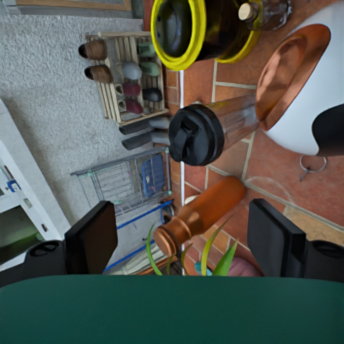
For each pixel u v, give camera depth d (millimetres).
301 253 70
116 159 1522
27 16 946
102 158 1555
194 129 235
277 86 171
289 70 160
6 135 1028
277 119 139
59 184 1405
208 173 556
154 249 2224
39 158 1243
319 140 131
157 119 1523
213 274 369
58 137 1268
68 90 1194
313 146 140
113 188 1646
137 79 1225
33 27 976
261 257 92
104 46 964
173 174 1858
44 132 1202
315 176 341
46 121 1186
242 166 454
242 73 363
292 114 128
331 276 52
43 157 1258
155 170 1857
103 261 96
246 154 432
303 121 126
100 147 1504
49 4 1005
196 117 236
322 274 53
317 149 143
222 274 365
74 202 1548
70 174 1413
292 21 278
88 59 1111
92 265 84
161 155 1880
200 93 458
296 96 123
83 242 77
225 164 492
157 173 1805
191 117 240
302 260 66
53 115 1197
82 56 1134
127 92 1267
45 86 1109
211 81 421
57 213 1413
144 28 1338
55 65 1102
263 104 179
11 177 1194
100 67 1068
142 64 1321
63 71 1138
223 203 424
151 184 1893
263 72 178
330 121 119
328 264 57
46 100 1140
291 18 277
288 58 157
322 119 120
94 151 1483
